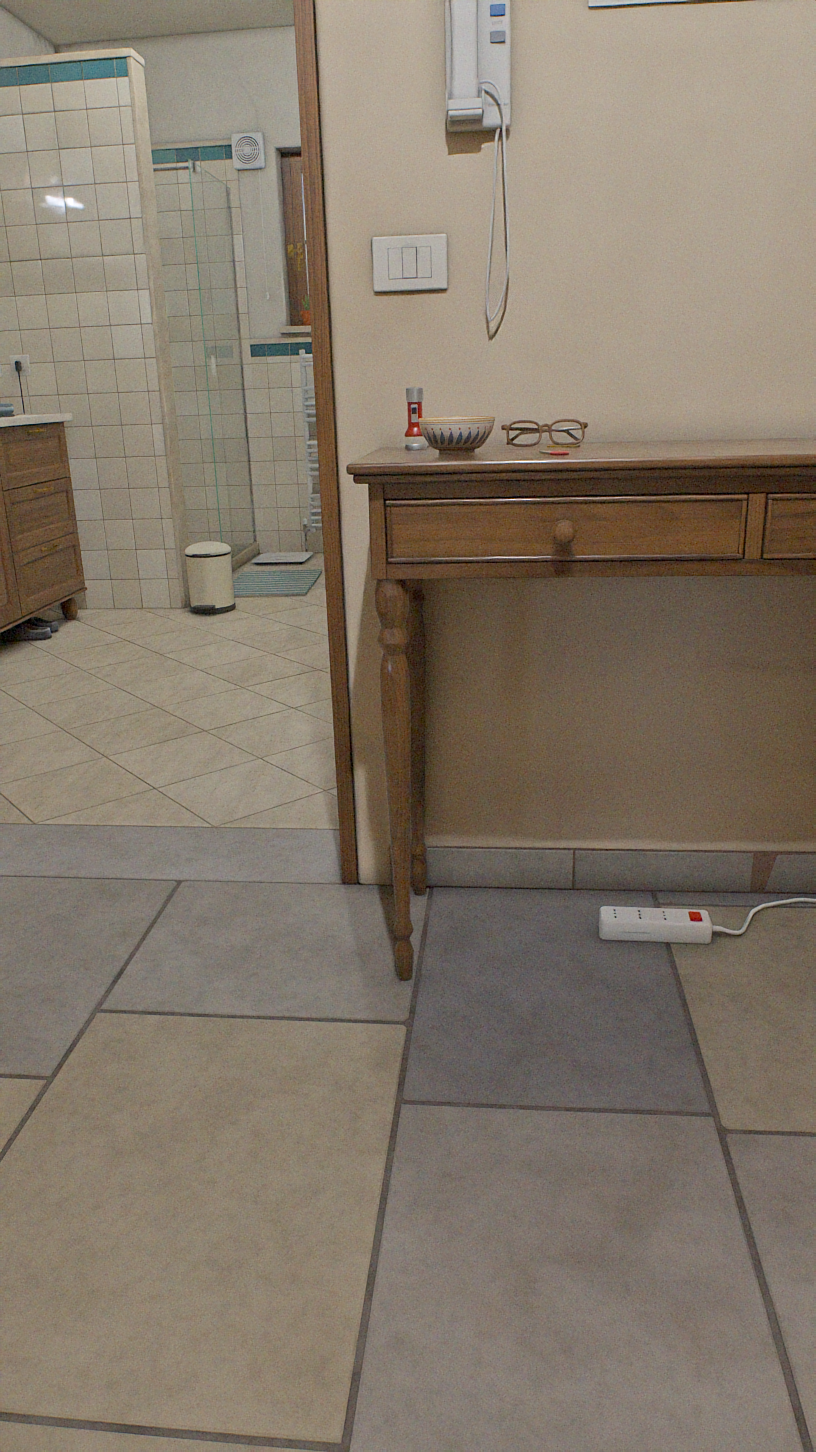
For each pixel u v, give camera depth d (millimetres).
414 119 1469
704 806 1782
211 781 2435
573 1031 1453
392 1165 1212
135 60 3757
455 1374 947
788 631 1663
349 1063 1399
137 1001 1558
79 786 2429
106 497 4289
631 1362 952
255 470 5672
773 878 1808
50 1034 1482
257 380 5506
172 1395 935
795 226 1464
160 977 1621
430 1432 894
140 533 4326
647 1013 1488
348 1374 951
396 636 1394
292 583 4832
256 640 3798
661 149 1449
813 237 1466
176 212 5260
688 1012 1490
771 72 1402
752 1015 1473
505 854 1846
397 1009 1518
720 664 1694
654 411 1571
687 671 1704
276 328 5414
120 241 3937
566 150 1462
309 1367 959
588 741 1764
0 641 3923
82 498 4301
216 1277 1062
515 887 1867
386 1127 1275
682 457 1248
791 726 1717
